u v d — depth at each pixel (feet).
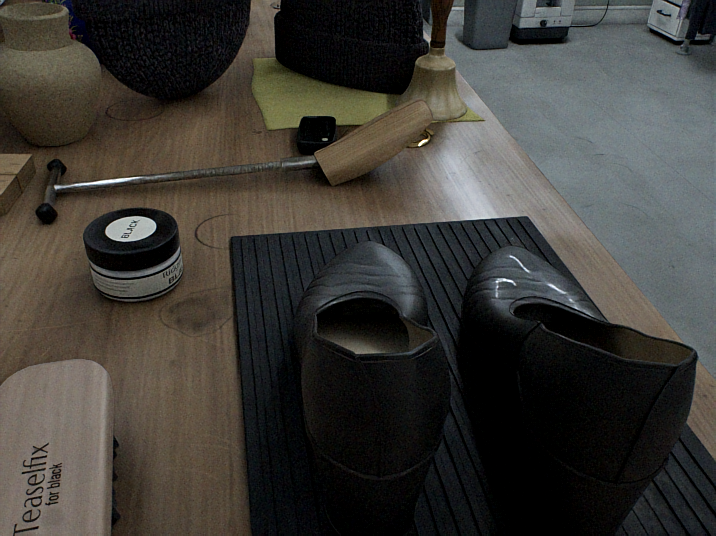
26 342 1.456
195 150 2.254
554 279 1.502
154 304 1.577
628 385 0.843
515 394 1.351
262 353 1.432
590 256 1.804
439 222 1.897
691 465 1.225
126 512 1.123
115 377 1.379
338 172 2.057
